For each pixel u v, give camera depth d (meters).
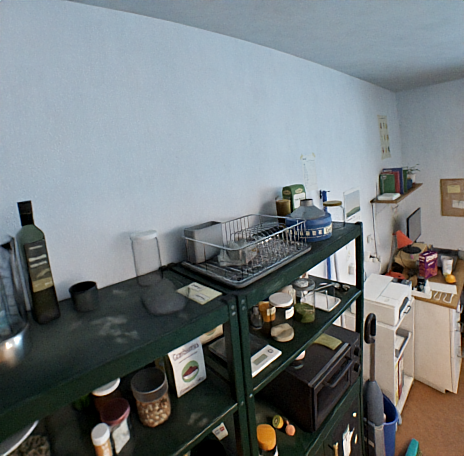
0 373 0.423
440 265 2.118
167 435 0.568
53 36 0.731
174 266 0.920
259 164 1.256
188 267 0.875
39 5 0.705
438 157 2.483
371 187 2.132
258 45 1.289
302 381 0.925
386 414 1.498
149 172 0.918
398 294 1.616
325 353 1.050
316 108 1.599
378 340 1.558
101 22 0.821
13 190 0.667
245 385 0.662
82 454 0.539
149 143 0.921
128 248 0.863
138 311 0.633
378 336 1.556
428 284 1.910
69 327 0.572
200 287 0.734
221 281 0.742
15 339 0.450
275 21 1.056
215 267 0.869
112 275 0.826
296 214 1.055
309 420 0.912
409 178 2.449
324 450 0.933
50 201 0.726
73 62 0.769
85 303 0.637
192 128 1.032
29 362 0.453
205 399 0.666
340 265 1.754
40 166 0.712
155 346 0.507
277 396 1.041
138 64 0.901
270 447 0.768
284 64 1.415
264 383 0.708
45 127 0.721
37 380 0.406
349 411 1.077
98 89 0.817
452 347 1.636
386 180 2.185
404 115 2.698
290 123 1.420
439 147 2.466
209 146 1.079
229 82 1.157
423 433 1.490
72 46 0.766
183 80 1.012
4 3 0.650
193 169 1.029
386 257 2.385
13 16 0.664
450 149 2.390
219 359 0.827
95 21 0.808
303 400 0.928
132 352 0.478
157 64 0.946
